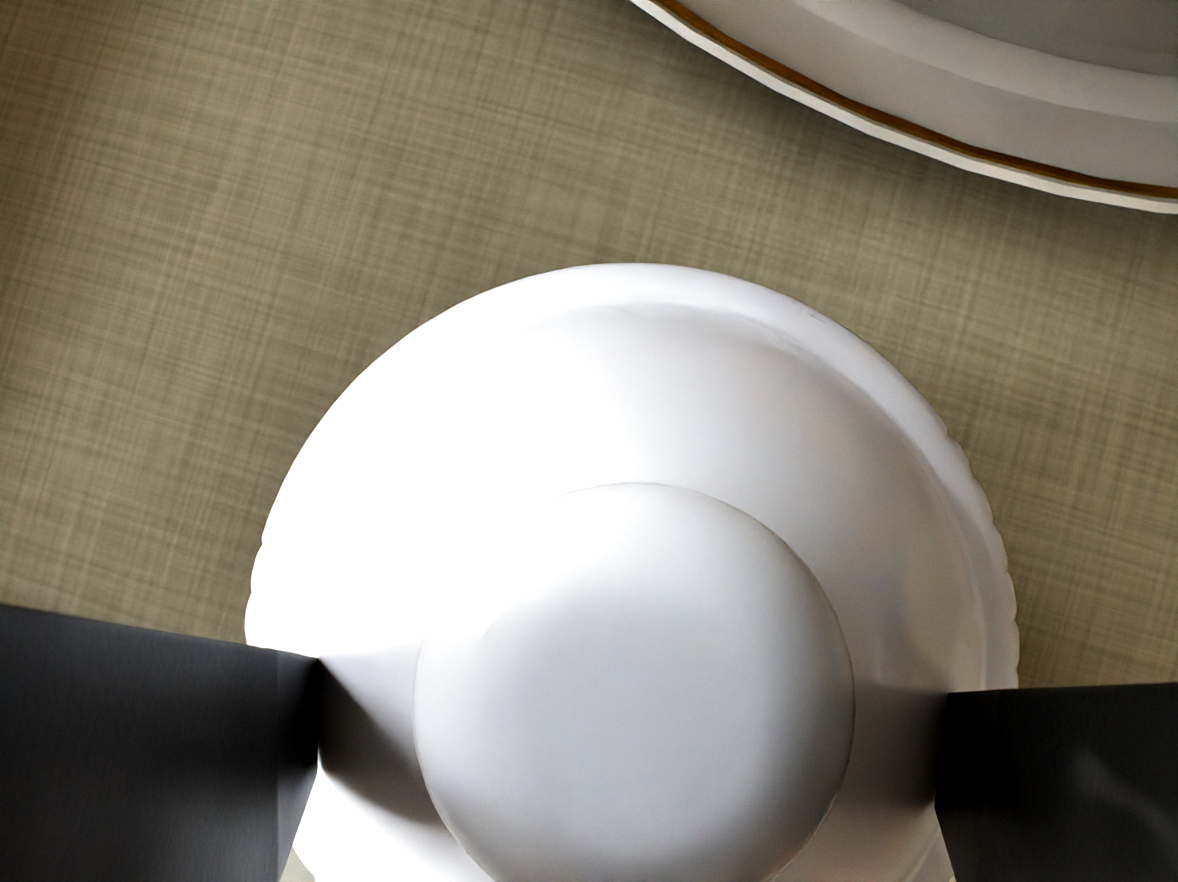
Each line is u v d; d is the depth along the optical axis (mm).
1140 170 214
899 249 227
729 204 229
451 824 90
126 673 80
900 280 227
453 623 90
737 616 87
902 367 226
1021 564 223
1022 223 227
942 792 117
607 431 112
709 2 218
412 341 132
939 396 225
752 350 123
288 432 229
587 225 229
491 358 124
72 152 233
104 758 78
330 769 119
